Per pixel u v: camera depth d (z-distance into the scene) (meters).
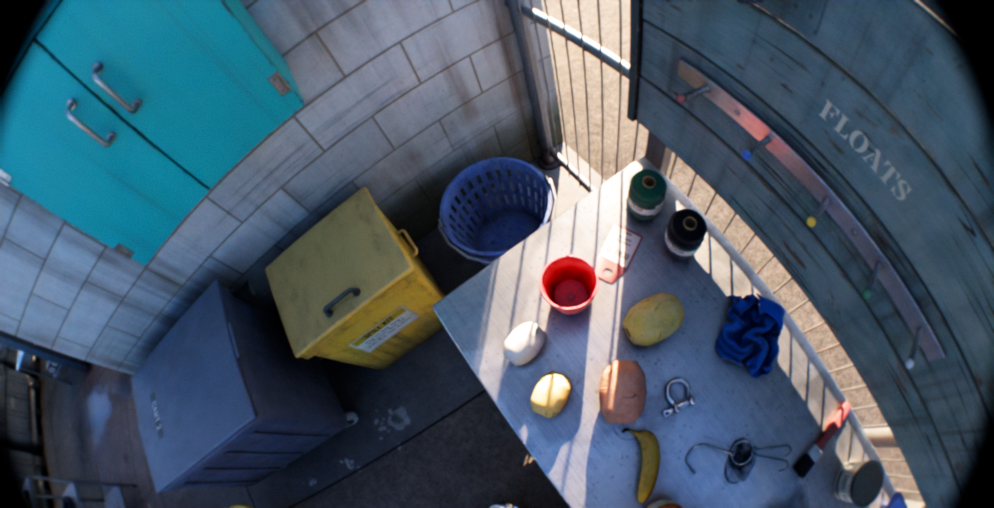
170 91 0.512
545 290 0.753
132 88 0.442
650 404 0.697
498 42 1.280
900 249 0.333
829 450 0.543
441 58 1.214
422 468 1.571
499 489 1.474
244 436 1.003
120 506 1.580
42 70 0.255
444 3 1.034
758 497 0.561
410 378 1.735
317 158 1.245
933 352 0.299
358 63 1.053
